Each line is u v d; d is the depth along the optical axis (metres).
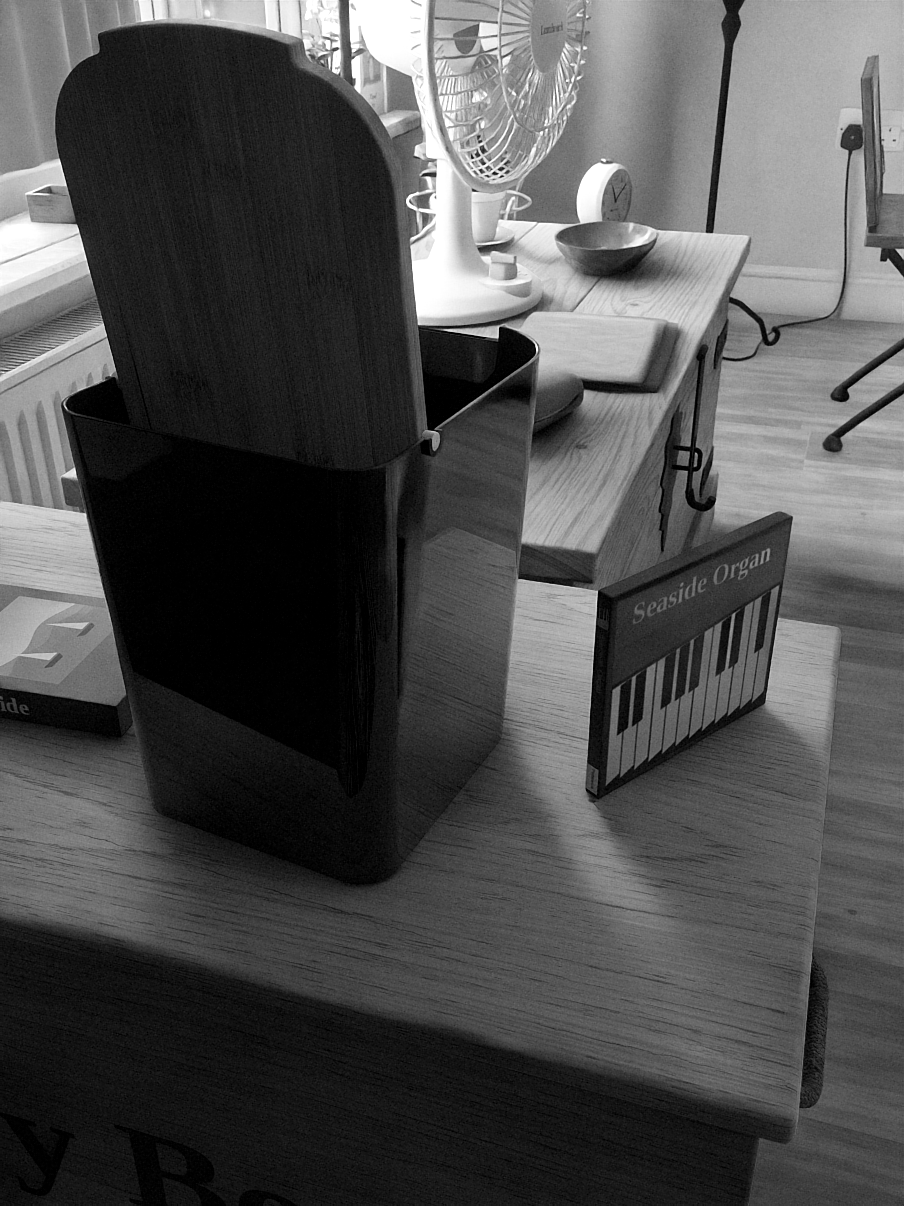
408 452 0.487
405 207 0.449
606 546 0.922
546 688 0.739
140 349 0.546
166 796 0.624
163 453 0.508
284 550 0.503
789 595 1.742
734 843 0.616
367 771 0.551
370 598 0.503
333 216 0.457
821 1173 0.950
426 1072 0.559
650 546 1.340
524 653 0.774
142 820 0.634
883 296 2.853
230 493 0.501
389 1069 0.566
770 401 2.427
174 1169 0.666
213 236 0.489
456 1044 0.518
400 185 0.443
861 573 1.799
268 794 0.585
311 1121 0.605
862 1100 1.007
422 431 0.503
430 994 0.531
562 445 1.065
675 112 2.818
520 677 0.750
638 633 0.609
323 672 0.527
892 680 1.550
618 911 0.575
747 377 2.552
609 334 1.294
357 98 0.431
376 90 2.401
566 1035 0.512
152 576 0.549
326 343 0.494
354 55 2.241
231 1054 0.599
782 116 2.753
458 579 0.569
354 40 2.300
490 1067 0.543
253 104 0.446
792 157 2.786
